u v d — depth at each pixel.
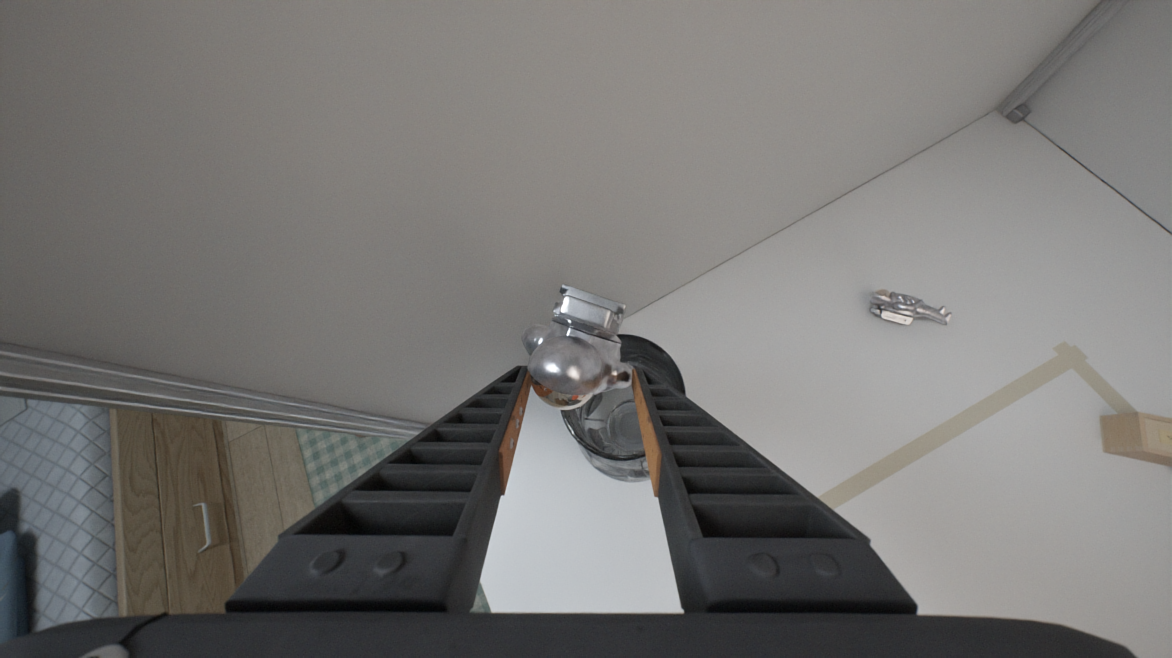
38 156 0.162
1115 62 0.574
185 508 1.348
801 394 0.601
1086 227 0.627
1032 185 0.659
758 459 0.101
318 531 0.080
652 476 0.110
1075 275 0.607
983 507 0.529
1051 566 0.501
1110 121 0.607
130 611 1.103
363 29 0.180
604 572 0.558
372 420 0.505
